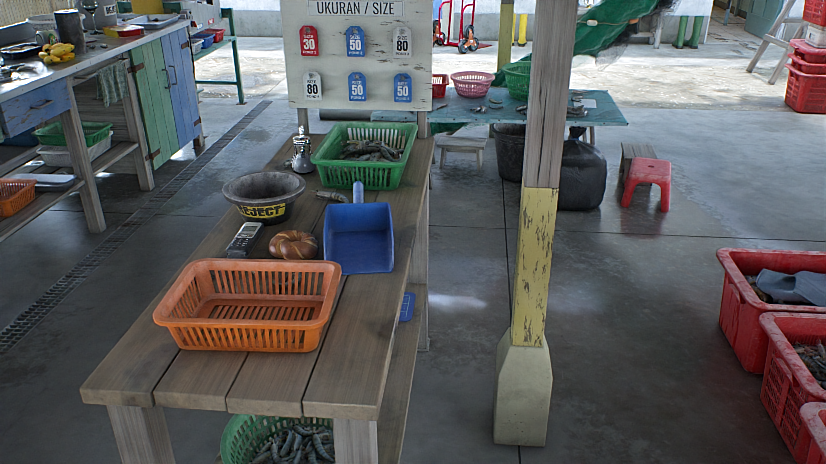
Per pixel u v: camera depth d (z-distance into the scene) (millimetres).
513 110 3632
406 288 2305
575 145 3473
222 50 7512
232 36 5243
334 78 2076
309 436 1569
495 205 3655
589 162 3459
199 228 3405
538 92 1568
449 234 3337
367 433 1073
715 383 2301
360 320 1222
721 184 3920
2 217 2834
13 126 2662
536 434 2009
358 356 1125
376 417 1024
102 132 3535
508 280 2942
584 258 3110
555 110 1584
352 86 2057
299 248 1415
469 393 2256
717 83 6099
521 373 1914
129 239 3295
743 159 4299
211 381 1067
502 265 3051
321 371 1089
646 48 7563
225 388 1052
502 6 4327
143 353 1134
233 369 1095
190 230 3384
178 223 3459
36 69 2943
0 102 2568
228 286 1331
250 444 1643
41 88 2824
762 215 3531
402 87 2043
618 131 4829
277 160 1982
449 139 4152
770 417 2148
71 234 3346
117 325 2624
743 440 2057
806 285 2343
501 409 1978
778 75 6009
